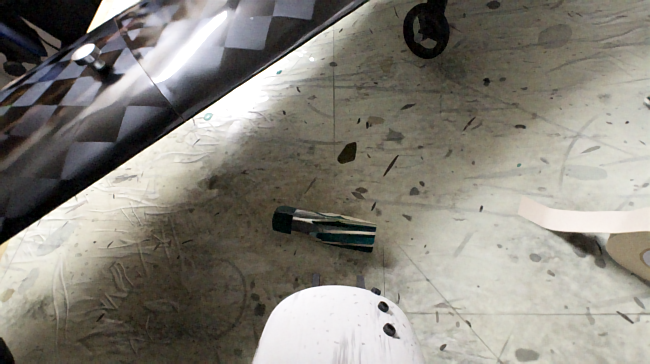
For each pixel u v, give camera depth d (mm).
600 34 273
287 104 309
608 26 275
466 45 297
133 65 150
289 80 323
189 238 264
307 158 276
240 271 243
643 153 222
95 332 244
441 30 253
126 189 302
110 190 305
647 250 165
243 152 293
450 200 235
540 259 205
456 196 235
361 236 211
